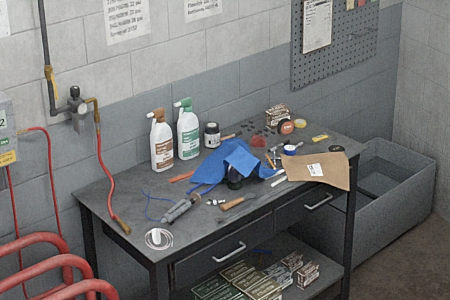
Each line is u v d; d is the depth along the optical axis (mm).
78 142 2695
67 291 2205
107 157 2809
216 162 2843
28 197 2605
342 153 2914
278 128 3107
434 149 3876
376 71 3943
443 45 3673
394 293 3310
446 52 3659
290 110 3512
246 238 2594
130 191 2702
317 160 2844
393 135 4230
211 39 3025
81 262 2438
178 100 2988
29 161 2569
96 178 2799
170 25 2853
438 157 3853
